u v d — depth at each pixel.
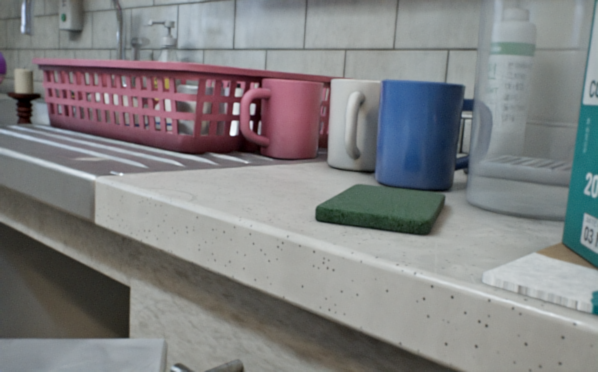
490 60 0.753
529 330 0.232
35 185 0.541
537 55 0.805
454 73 0.892
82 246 0.567
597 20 0.288
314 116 0.676
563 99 0.786
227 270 0.359
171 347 0.467
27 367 0.232
